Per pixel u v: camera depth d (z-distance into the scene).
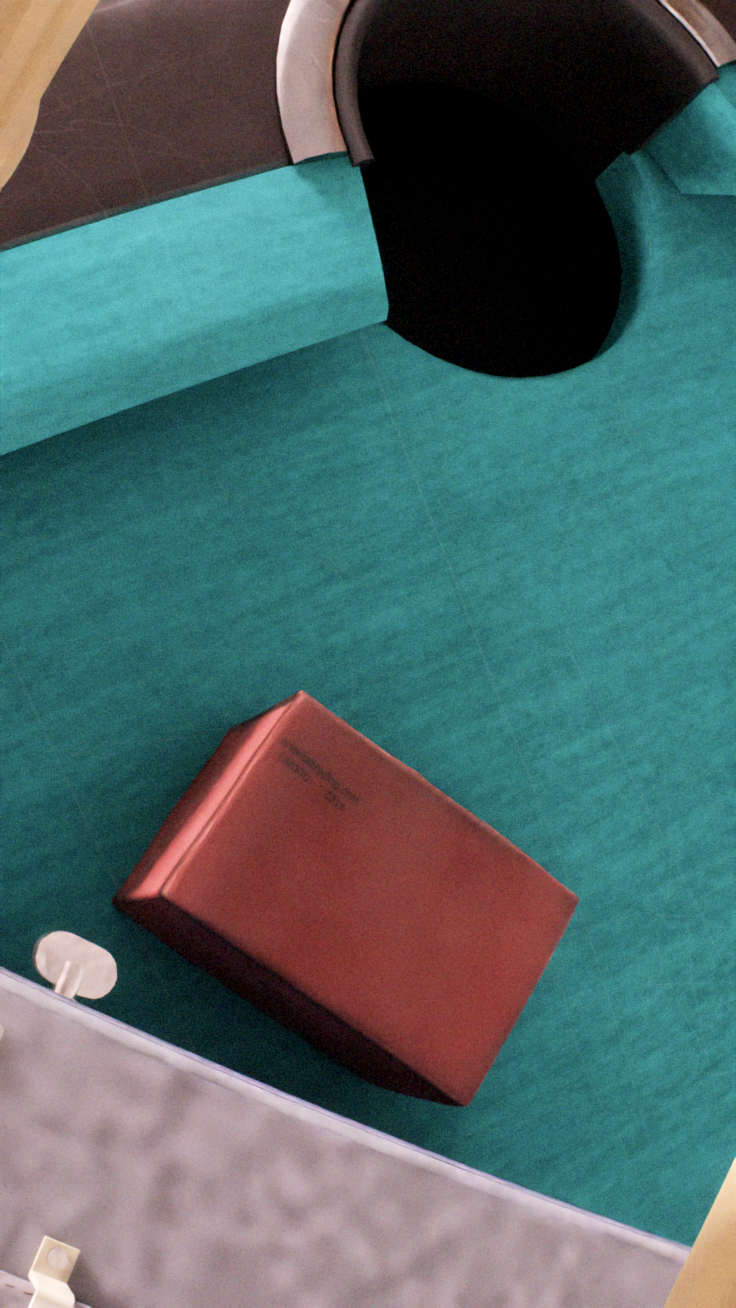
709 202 0.420
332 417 0.365
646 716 0.378
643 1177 0.353
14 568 0.331
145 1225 0.187
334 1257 0.195
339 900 0.290
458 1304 0.199
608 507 0.387
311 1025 0.309
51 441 0.340
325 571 0.356
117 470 0.344
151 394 0.310
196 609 0.344
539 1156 0.346
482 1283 0.201
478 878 0.301
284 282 0.323
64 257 0.307
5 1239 0.181
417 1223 0.199
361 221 0.332
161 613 0.341
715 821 0.379
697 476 0.398
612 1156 0.352
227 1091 0.195
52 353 0.302
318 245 0.327
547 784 0.365
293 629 0.351
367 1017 0.286
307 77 0.331
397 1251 0.198
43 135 0.311
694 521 0.395
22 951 0.315
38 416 0.299
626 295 0.425
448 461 0.373
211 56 0.329
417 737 0.356
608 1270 0.207
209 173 0.322
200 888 0.280
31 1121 0.185
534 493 0.380
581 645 0.376
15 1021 0.187
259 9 0.336
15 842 0.320
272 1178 0.194
